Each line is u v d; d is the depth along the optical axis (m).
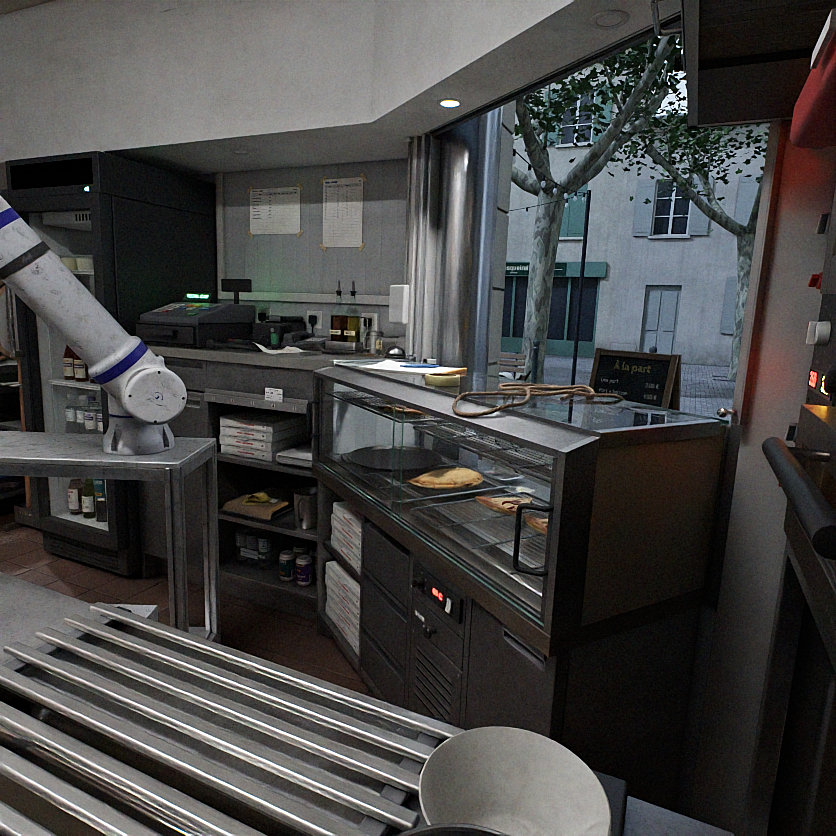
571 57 1.442
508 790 0.416
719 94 0.942
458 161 2.138
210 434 2.437
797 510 0.478
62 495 2.935
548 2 1.245
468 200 2.154
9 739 0.564
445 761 0.406
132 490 2.652
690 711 1.298
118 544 2.618
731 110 1.011
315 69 2.068
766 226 1.076
